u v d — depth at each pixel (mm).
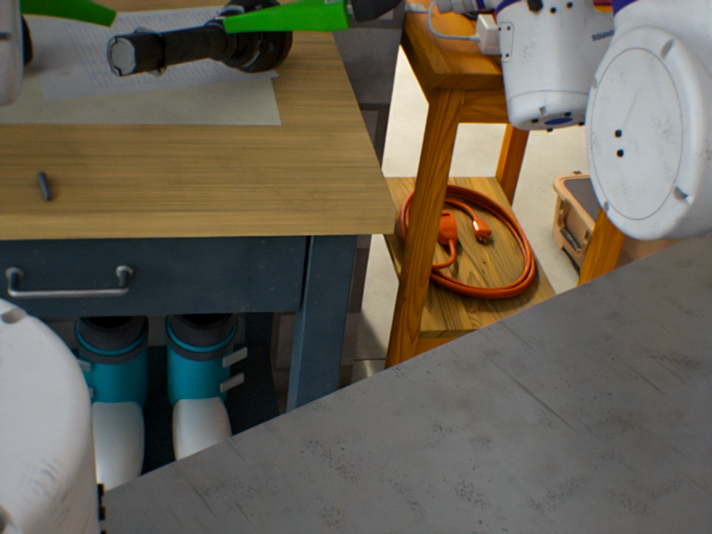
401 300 1727
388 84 1666
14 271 1050
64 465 348
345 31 1596
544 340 874
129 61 1008
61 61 1228
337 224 1047
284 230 1040
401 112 3038
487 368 837
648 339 890
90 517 382
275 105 1199
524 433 783
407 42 1685
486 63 1494
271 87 1234
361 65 1637
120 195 1019
